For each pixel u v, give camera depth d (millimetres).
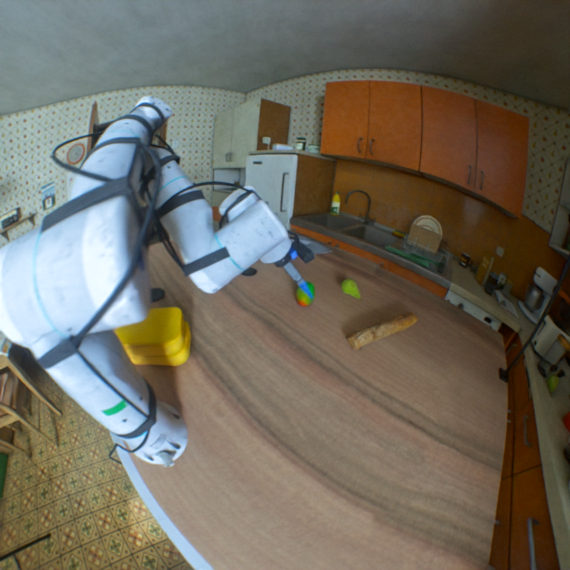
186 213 352
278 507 200
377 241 1566
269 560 84
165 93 1325
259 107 1500
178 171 347
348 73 1108
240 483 241
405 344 580
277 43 751
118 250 109
